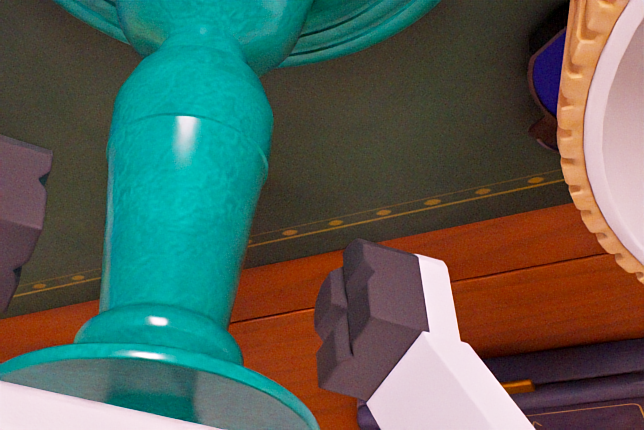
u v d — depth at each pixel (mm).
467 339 396
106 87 305
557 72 282
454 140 313
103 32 276
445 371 177
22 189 164
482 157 318
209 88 199
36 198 164
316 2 249
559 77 283
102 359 160
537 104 290
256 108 204
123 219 190
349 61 292
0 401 131
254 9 215
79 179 337
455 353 179
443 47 286
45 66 300
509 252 354
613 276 361
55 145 325
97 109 312
